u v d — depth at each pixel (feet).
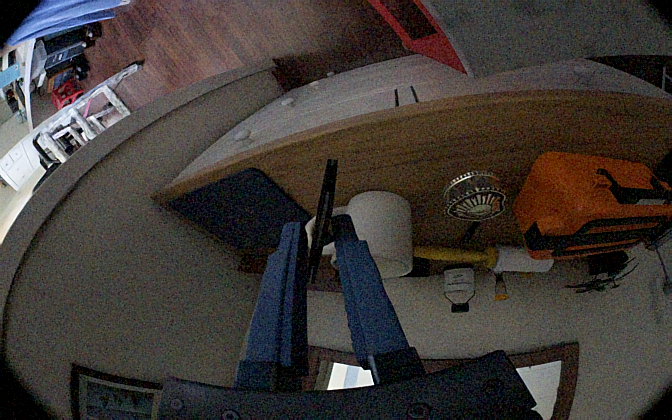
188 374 0.957
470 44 0.324
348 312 0.199
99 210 0.835
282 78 2.801
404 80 0.999
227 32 2.089
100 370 0.383
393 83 1.009
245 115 2.175
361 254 0.292
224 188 0.910
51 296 0.368
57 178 0.534
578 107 0.337
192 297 1.338
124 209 1.008
